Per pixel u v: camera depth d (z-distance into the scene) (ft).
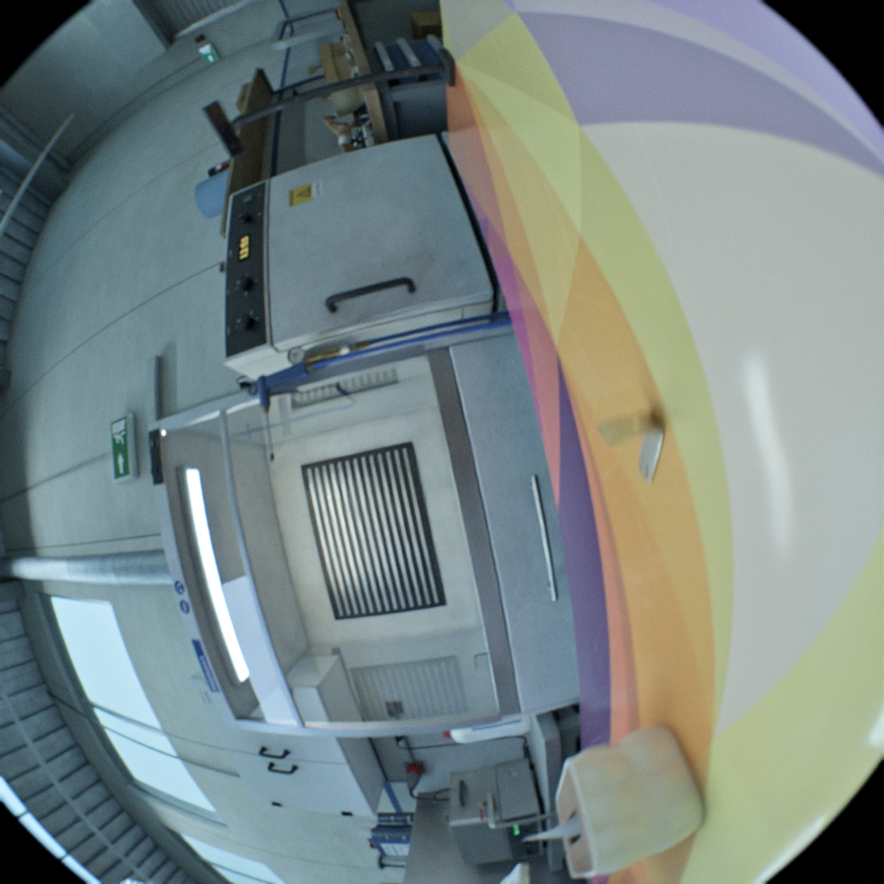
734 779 0.290
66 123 3.850
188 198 5.257
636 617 0.926
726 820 0.228
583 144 0.599
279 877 3.688
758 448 0.397
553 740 1.880
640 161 0.450
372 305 2.578
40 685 4.319
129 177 5.719
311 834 3.918
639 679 0.886
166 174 5.483
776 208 0.221
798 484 0.311
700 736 0.482
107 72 3.506
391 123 2.932
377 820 3.318
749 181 0.242
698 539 0.595
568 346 1.160
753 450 0.410
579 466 1.317
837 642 0.182
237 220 2.777
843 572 0.205
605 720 1.205
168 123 5.906
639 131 0.402
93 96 4.170
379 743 4.109
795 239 0.214
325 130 5.129
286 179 2.790
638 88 0.327
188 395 4.776
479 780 2.686
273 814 4.014
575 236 0.848
